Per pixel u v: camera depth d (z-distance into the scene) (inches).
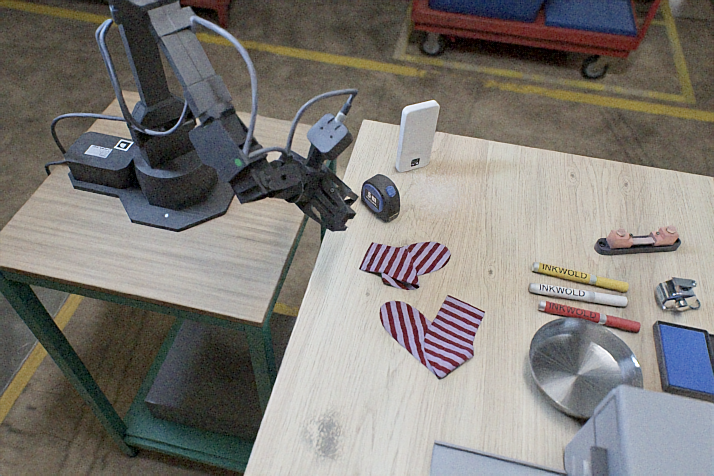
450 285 35.54
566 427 29.96
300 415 29.74
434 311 34.24
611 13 109.47
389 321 33.55
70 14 120.00
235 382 57.98
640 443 22.06
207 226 38.23
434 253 37.00
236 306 34.24
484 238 38.18
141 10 26.15
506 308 34.61
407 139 39.53
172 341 65.14
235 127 27.83
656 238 37.34
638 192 41.64
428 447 28.95
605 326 34.08
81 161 38.72
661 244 37.60
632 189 41.82
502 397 30.87
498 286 35.65
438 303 34.63
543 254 37.49
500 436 29.48
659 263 37.40
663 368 31.80
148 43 31.83
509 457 28.07
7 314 73.15
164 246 36.98
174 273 35.63
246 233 37.98
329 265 36.16
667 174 43.02
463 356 31.89
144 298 34.59
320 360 31.83
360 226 38.41
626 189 41.80
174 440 57.95
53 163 41.28
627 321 33.63
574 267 36.89
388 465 28.29
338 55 114.81
